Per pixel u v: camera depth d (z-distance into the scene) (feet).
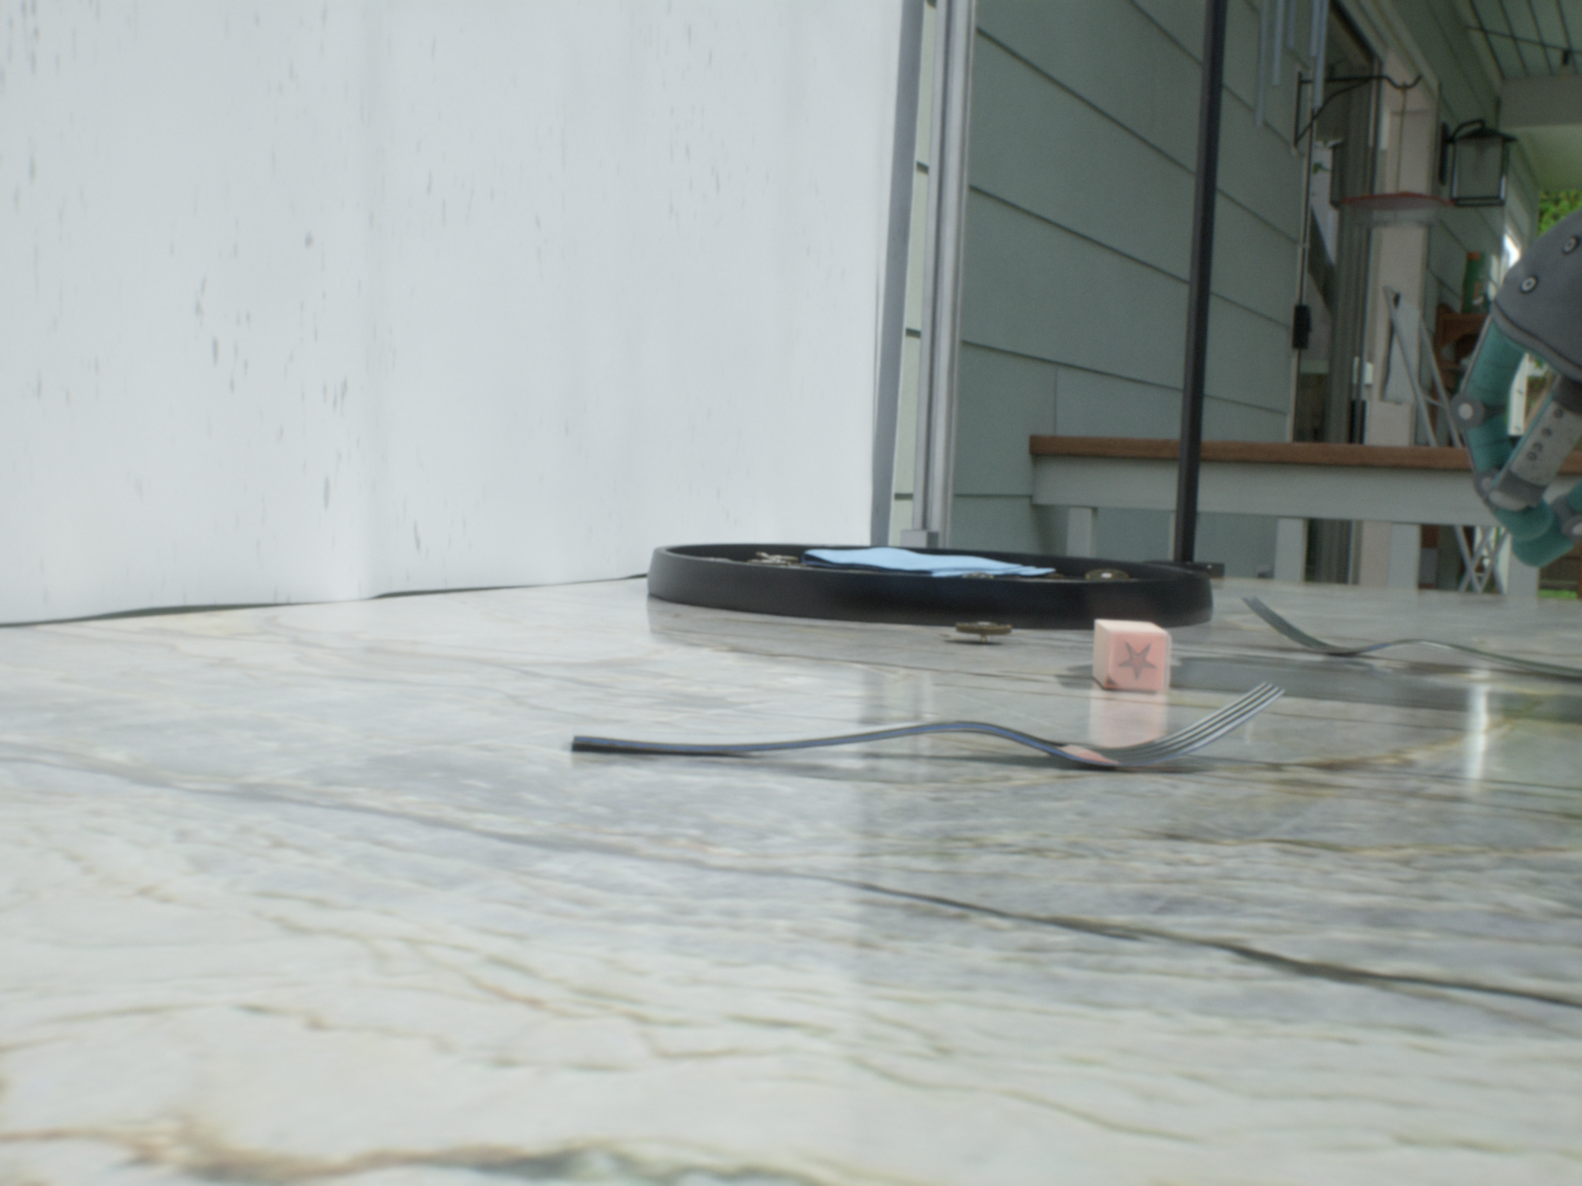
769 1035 0.827
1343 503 6.932
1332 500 6.950
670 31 4.067
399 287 3.244
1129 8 8.277
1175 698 2.172
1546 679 2.582
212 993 0.855
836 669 2.331
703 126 4.245
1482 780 1.648
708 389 4.367
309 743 1.582
